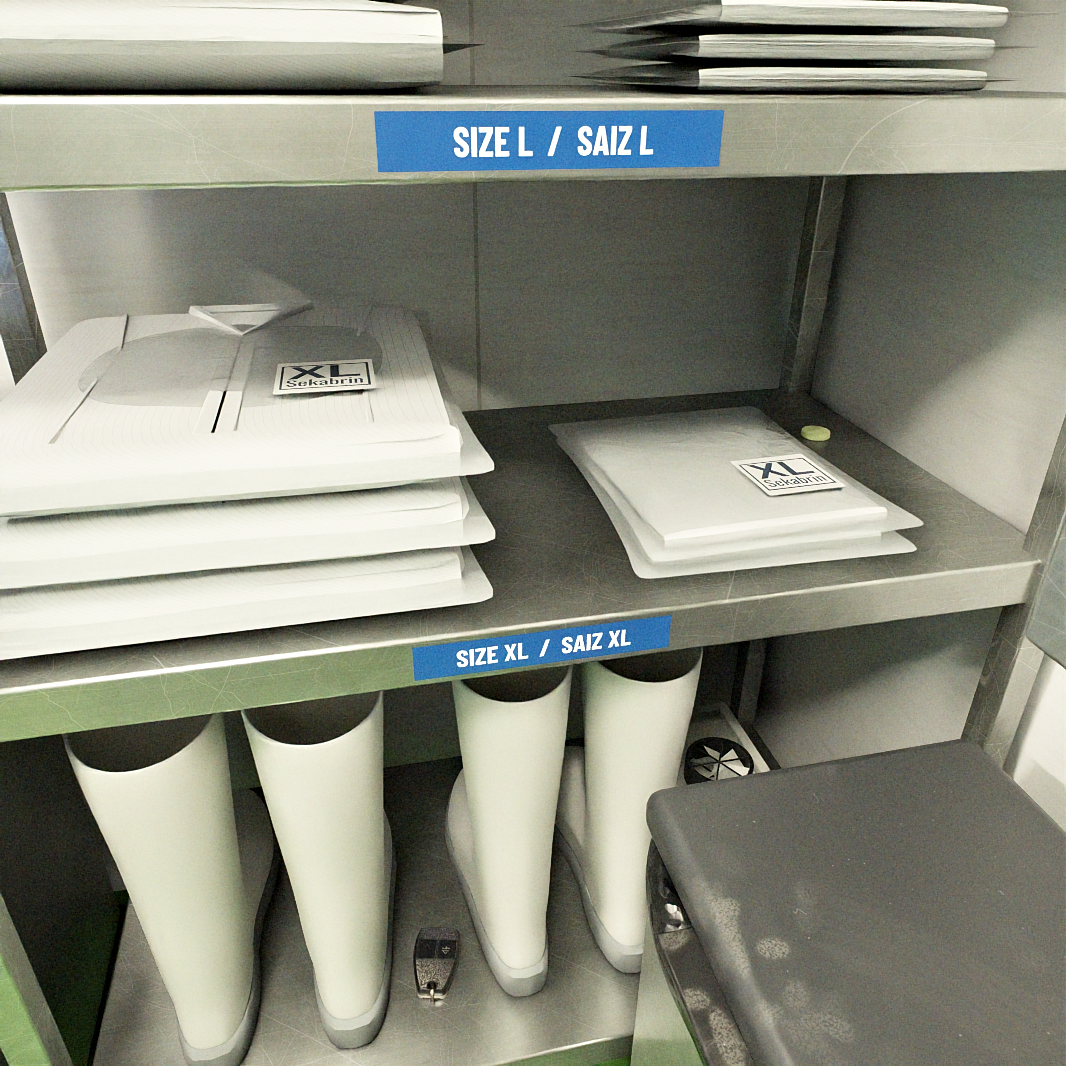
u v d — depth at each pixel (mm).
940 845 512
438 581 503
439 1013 747
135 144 347
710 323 905
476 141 375
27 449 437
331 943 666
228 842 642
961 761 575
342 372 535
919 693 779
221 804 619
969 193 658
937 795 548
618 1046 736
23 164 342
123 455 438
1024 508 636
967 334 675
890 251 757
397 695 1043
